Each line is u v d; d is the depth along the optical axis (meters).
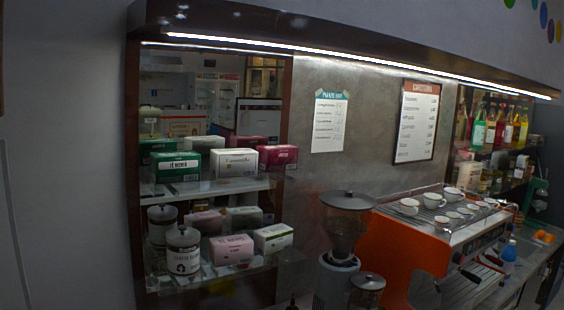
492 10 2.074
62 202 0.927
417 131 1.768
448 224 1.437
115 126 0.975
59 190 0.916
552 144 2.746
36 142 0.855
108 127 0.964
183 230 1.018
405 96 1.651
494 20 2.112
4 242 0.829
